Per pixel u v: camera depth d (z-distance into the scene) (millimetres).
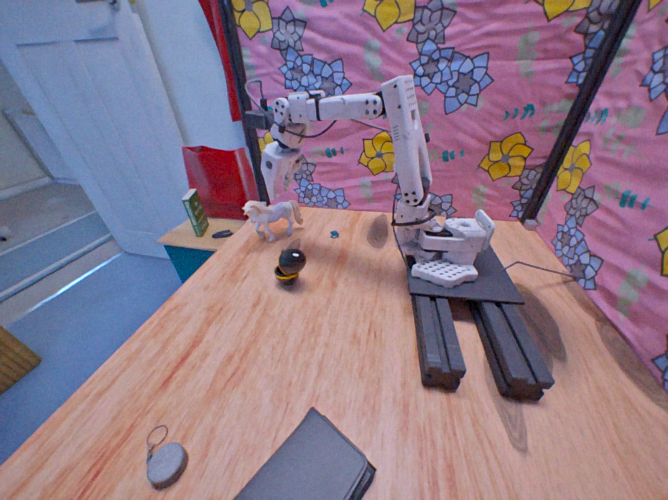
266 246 540
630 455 238
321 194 657
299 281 447
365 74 491
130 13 960
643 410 268
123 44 1030
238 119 1104
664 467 230
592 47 408
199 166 1089
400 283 436
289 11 460
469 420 265
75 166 1482
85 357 1176
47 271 1696
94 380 312
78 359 1168
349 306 397
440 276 355
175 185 1395
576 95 444
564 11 392
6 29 1111
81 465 244
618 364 309
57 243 1984
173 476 227
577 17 393
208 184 1134
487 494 219
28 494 228
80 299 1485
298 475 218
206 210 1250
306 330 363
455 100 485
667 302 289
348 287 432
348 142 570
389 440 253
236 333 362
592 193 412
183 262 1176
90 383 309
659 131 317
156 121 1192
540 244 517
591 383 292
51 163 3100
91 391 301
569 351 325
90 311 1406
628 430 254
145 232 1679
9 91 2705
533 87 451
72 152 1426
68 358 1174
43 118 1372
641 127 341
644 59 347
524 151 510
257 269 478
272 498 207
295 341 349
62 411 284
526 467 233
